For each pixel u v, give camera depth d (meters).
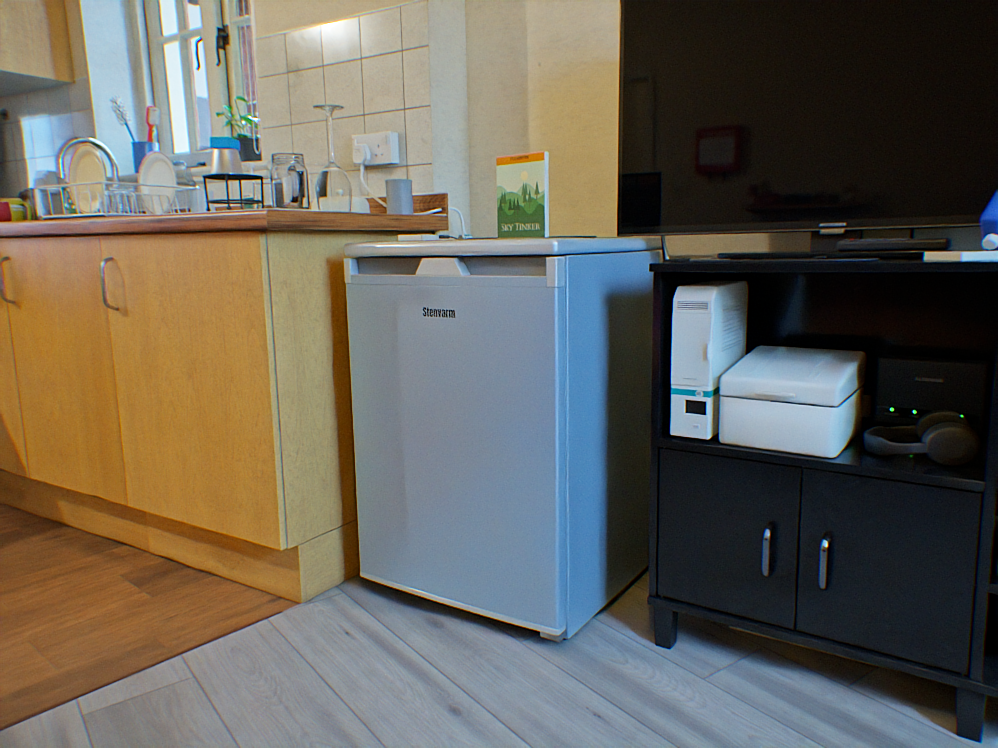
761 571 1.441
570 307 1.471
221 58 2.767
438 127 2.087
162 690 1.472
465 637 1.637
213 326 1.747
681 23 1.609
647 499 1.890
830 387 1.336
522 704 1.399
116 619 1.756
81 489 2.183
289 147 2.364
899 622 1.323
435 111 2.071
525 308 1.459
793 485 1.384
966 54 1.354
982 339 1.525
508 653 1.570
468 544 1.620
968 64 1.355
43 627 1.731
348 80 2.194
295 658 1.570
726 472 1.448
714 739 1.296
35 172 3.177
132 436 1.998
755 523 1.433
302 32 2.262
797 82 1.505
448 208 2.081
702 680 1.467
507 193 1.563
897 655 1.333
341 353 1.842
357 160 2.146
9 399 2.333
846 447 1.428
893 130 1.429
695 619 1.699
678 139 1.648
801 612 1.412
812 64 1.486
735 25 1.552
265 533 1.757
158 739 1.328
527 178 1.522
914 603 1.305
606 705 1.392
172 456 1.913
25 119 3.154
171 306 1.822
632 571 1.843
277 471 1.708
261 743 1.308
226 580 1.943
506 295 1.476
